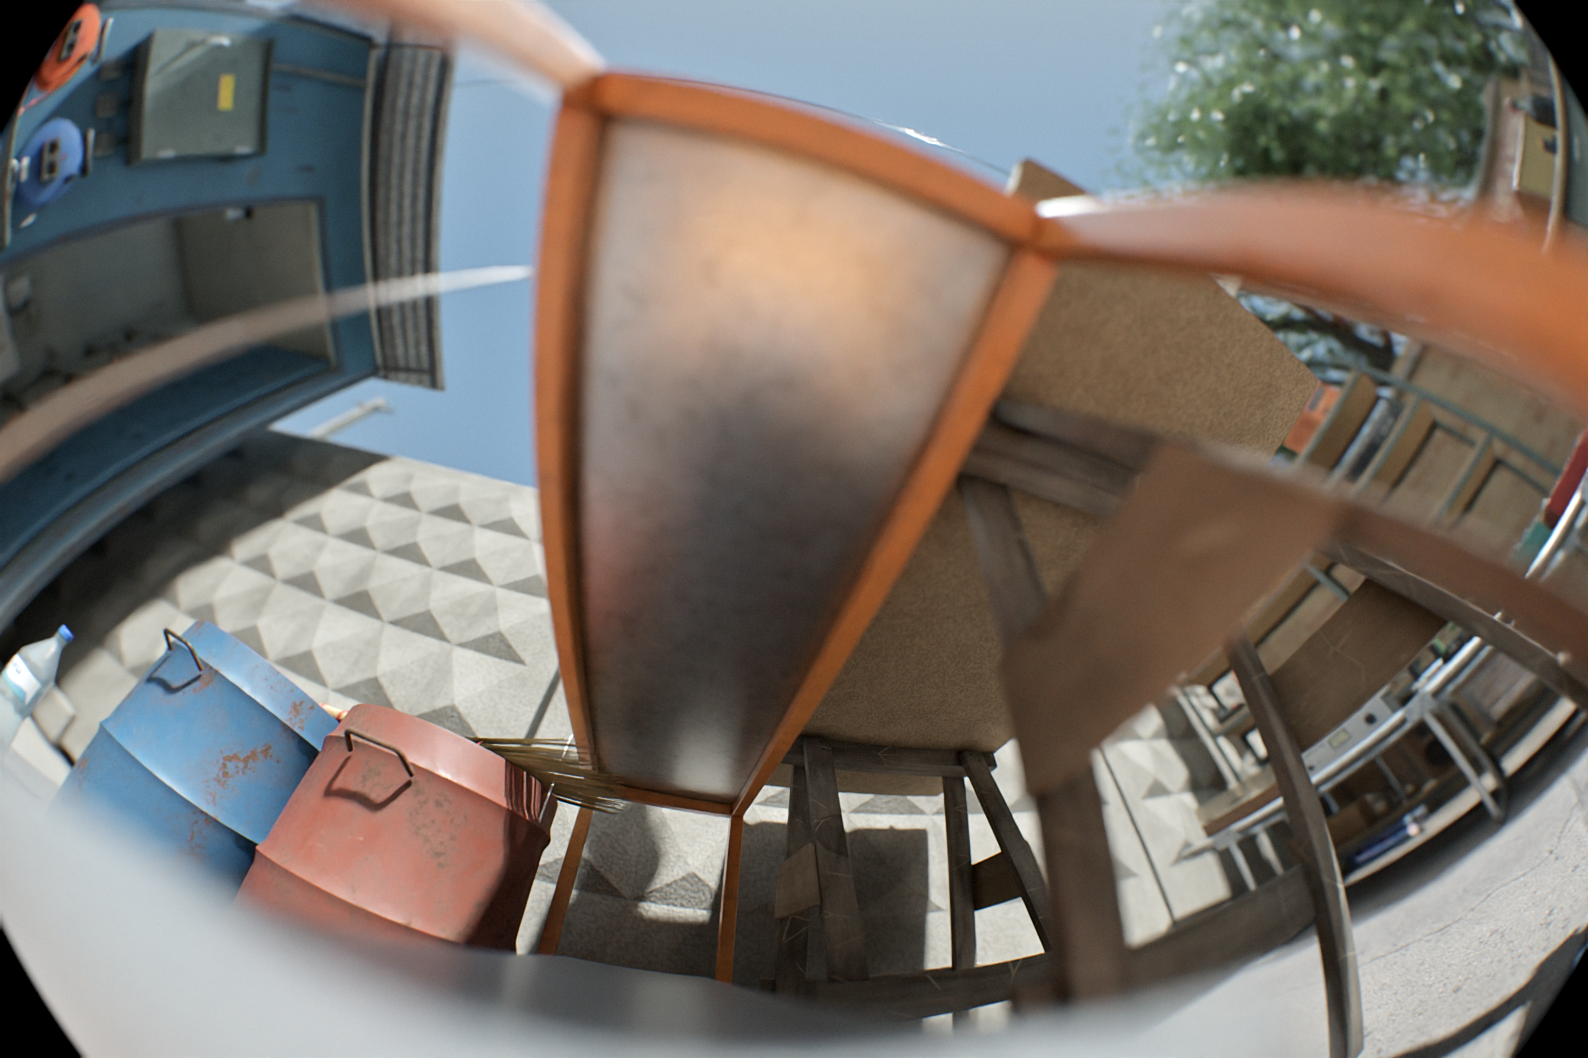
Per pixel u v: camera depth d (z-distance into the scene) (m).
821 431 0.372
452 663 1.113
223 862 0.275
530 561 1.553
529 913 0.703
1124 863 1.100
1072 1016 0.151
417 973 0.073
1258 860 1.131
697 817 1.018
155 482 0.695
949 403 0.342
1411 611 0.231
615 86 0.191
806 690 0.560
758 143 0.229
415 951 0.108
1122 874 1.075
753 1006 0.174
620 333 0.318
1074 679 0.244
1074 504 0.488
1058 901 0.203
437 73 1.095
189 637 0.392
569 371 0.322
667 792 0.884
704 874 0.888
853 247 0.282
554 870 0.794
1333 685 0.305
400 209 1.427
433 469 1.825
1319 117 2.131
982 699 0.829
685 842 0.945
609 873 0.832
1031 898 0.597
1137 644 0.204
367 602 1.136
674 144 0.236
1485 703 0.446
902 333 0.320
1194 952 0.186
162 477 0.723
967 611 0.664
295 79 0.634
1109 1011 0.150
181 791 0.258
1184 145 4.819
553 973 0.195
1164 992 0.166
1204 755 1.606
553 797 0.659
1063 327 0.404
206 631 0.416
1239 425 0.456
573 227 0.246
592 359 0.330
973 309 0.306
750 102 0.203
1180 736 1.708
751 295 0.304
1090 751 0.215
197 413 0.870
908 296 0.303
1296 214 0.078
